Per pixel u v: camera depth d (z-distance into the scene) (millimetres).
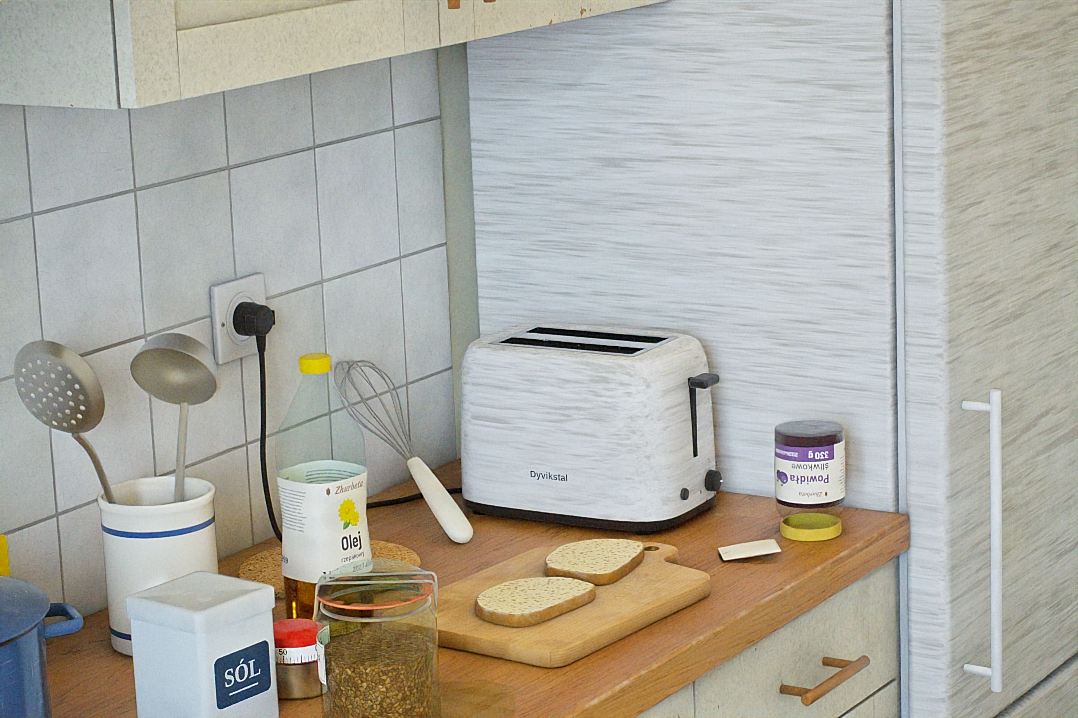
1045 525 3238
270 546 2987
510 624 2624
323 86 3039
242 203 2937
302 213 3026
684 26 3044
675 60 3058
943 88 2898
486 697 2489
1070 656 3346
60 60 2336
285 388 3027
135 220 2794
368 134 3119
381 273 3161
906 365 2984
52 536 2728
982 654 3110
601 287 3172
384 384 3184
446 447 3303
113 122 2753
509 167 3206
